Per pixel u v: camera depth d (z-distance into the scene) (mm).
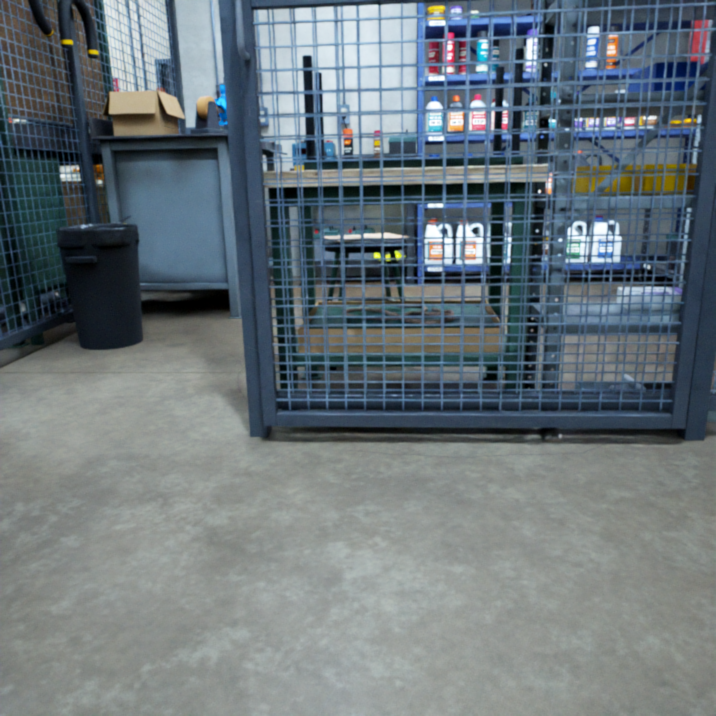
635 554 1168
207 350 2656
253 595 1078
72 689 886
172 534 1271
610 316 1729
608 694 856
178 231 3216
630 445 1634
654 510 1318
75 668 924
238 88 1503
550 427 1629
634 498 1368
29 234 2820
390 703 850
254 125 1483
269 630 993
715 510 1312
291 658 934
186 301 3764
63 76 2883
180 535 1267
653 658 917
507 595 1062
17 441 1753
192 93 4365
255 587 1099
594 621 996
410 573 1128
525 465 1536
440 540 1228
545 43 1759
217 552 1205
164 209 3191
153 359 2539
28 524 1321
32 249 2647
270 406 1670
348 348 1806
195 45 4281
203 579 1124
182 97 4352
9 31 2659
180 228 3211
